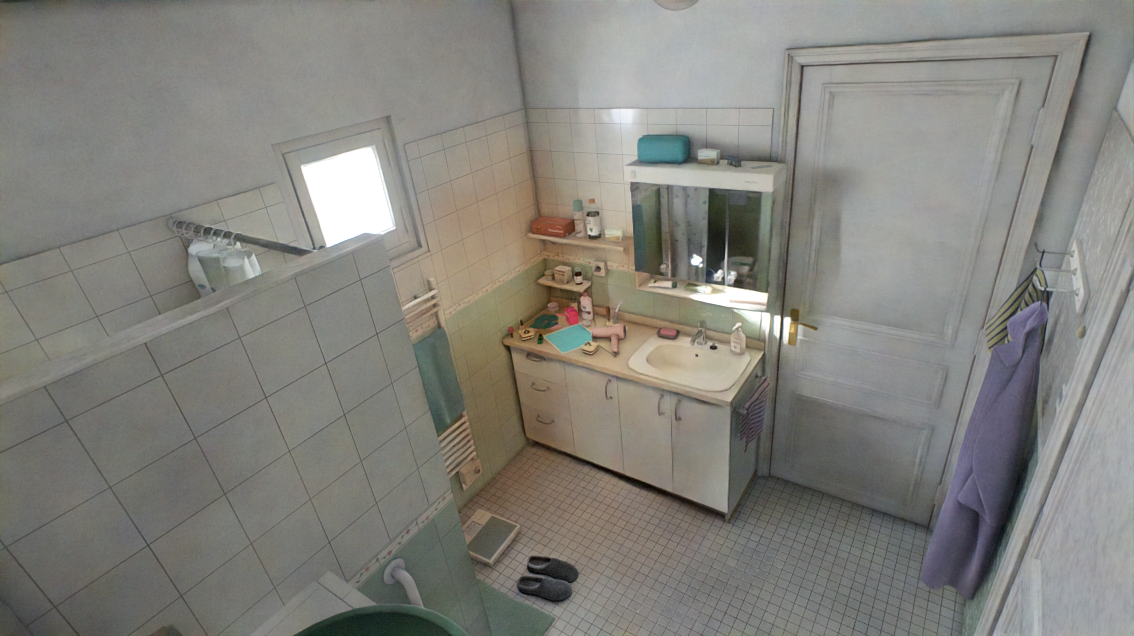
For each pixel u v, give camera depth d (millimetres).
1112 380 1253
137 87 1716
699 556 2911
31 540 957
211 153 1914
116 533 1060
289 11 2031
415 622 545
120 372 1015
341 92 2250
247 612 1311
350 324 1388
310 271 1275
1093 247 1668
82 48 1597
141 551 1101
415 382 1600
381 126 2461
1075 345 1604
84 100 1622
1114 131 1756
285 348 1262
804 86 2332
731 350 2954
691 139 2688
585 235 3215
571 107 2976
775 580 2752
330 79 2203
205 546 1201
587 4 2682
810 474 3185
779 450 3224
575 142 3049
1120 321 1274
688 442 2941
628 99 2781
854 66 2206
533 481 3493
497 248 3169
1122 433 1126
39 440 940
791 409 3053
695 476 3023
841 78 2248
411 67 2492
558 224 3213
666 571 2854
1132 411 1100
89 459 1002
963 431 2588
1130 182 1430
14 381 930
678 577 2818
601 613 2691
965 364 2470
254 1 1932
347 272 1353
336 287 1337
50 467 959
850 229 2491
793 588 2706
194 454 1147
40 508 959
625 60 2701
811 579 2738
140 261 1801
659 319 3269
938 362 2528
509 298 3340
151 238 1814
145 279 1822
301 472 1356
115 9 1639
